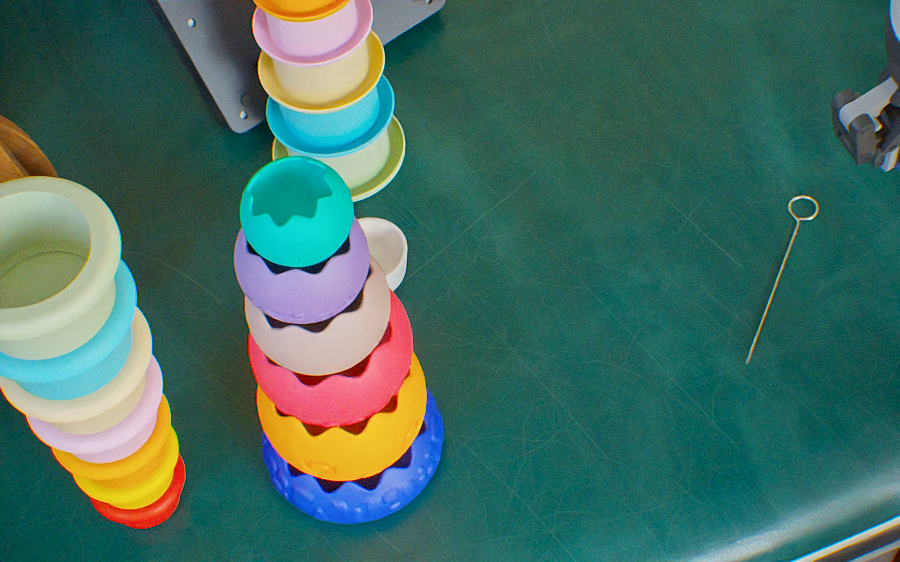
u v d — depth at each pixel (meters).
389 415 1.020
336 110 1.148
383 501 1.069
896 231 1.183
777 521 1.079
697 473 1.090
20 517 1.103
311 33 1.101
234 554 1.078
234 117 1.250
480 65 1.298
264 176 0.907
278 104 1.222
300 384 0.970
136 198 1.251
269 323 0.985
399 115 1.274
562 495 1.087
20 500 1.110
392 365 0.982
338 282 0.903
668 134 1.247
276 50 1.128
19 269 0.917
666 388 1.127
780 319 1.150
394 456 1.041
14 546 1.091
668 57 1.291
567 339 1.156
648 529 1.072
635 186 1.222
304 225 0.871
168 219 1.237
